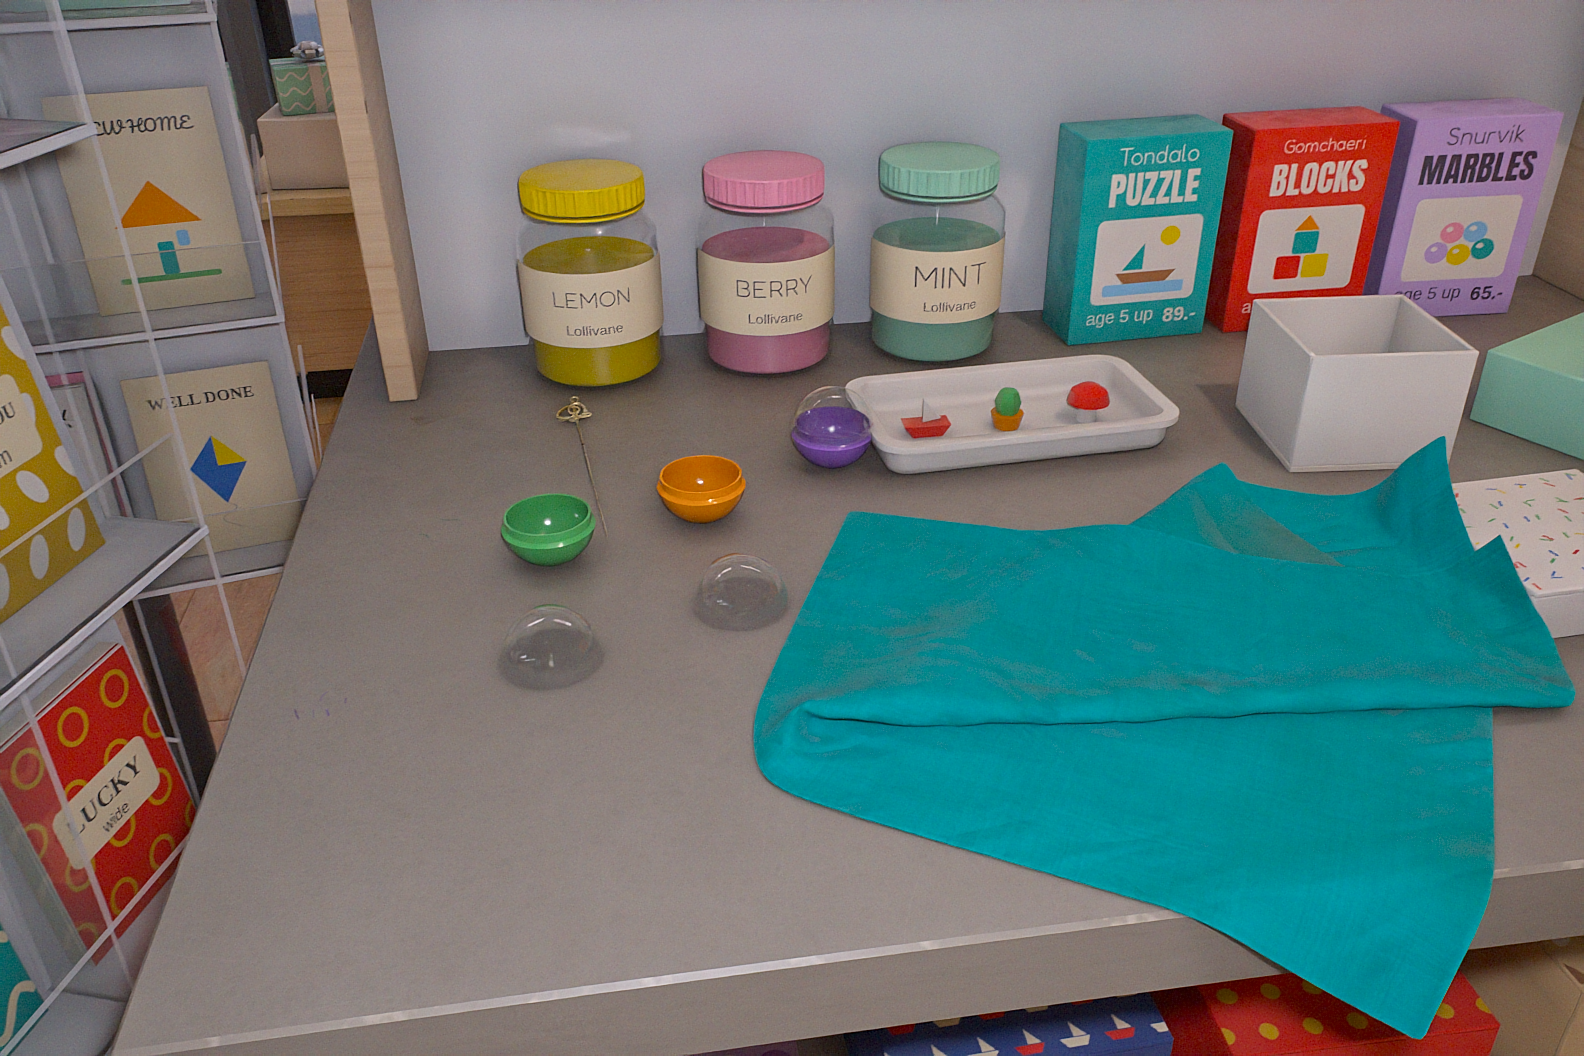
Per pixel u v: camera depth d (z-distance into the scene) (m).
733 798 0.507
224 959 0.442
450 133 0.839
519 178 0.809
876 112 0.874
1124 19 0.869
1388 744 0.530
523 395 0.841
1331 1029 0.749
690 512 0.677
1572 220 0.967
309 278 2.704
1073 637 0.592
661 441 0.780
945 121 0.884
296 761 0.530
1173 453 0.759
